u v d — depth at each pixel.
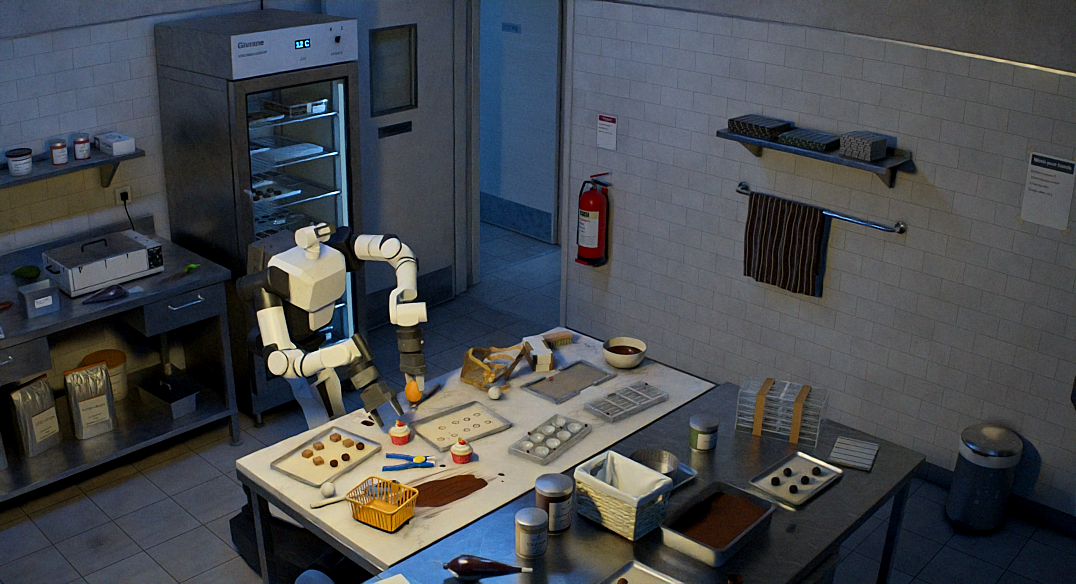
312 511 2.955
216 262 4.990
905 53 4.364
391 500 2.980
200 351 5.362
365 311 5.428
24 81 4.496
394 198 6.234
